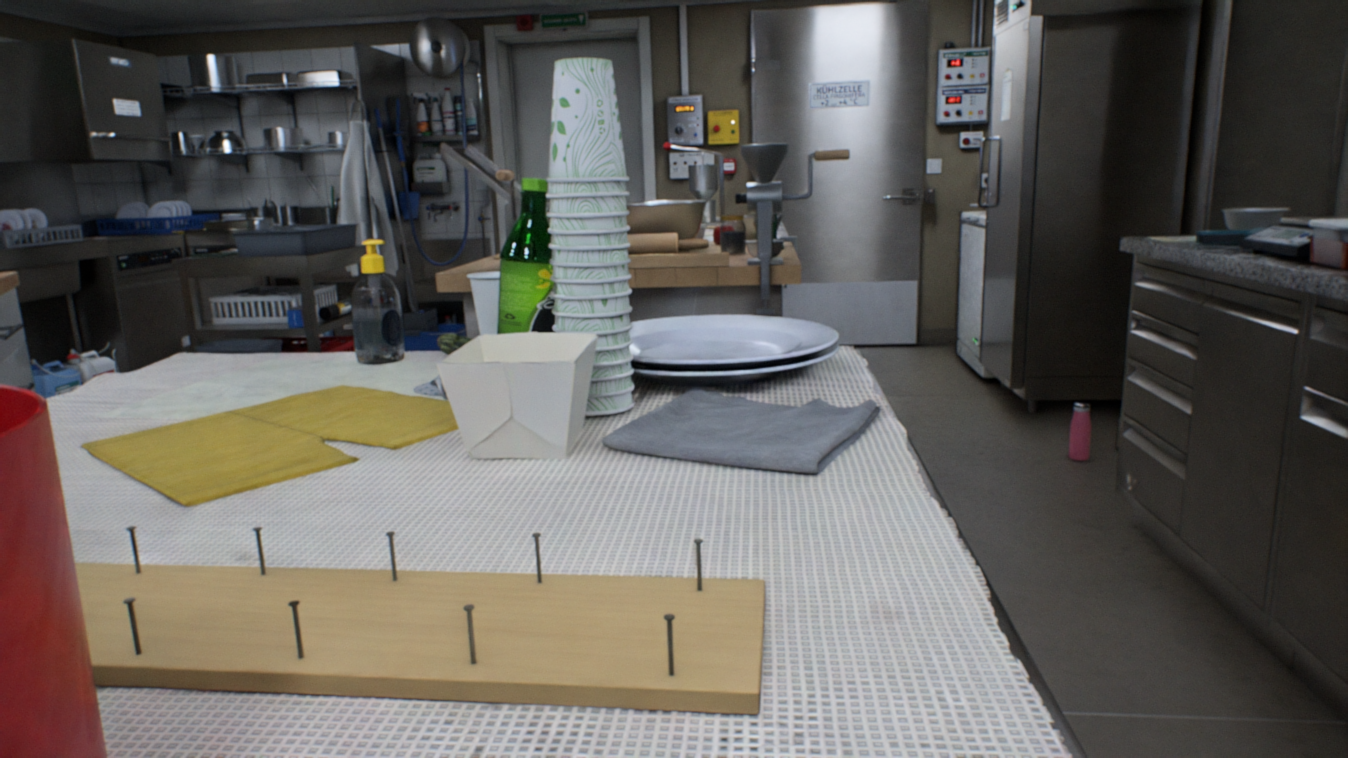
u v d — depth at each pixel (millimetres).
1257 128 3602
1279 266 1870
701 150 3868
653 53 5618
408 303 5802
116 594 512
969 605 487
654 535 597
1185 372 2369
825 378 1031
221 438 853
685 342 1160
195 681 431
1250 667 2040
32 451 283
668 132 5627
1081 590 2428
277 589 510
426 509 660
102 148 4789
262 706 418
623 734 386
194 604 496
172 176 6127
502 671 416
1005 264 4141
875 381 1008
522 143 6085
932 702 401
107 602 502
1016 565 2591
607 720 399
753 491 672
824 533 590
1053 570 2551
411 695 417
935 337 5819
